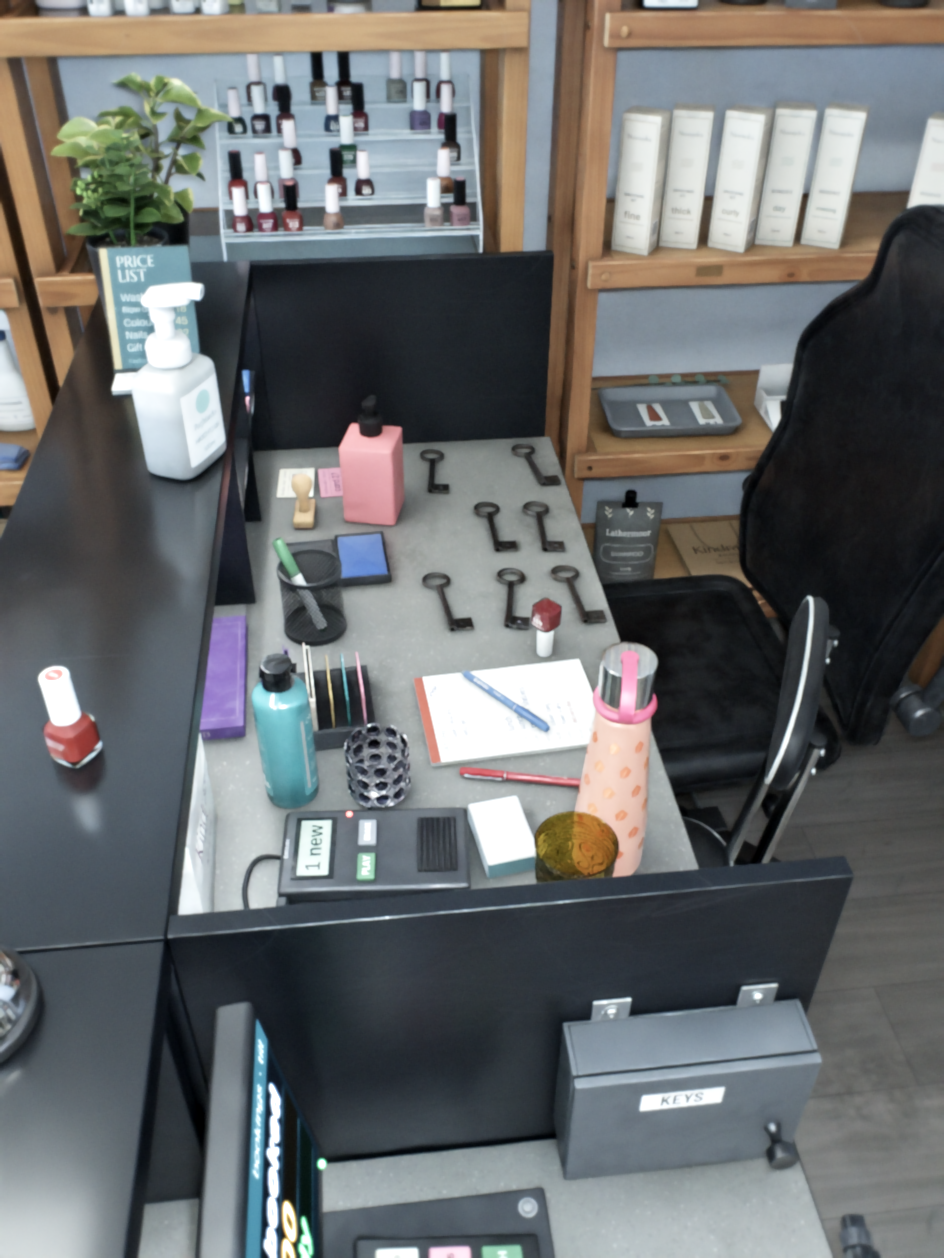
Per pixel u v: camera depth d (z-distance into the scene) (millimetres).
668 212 1794
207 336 1419
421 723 1303
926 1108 1704
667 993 801
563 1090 824
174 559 1025
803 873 741
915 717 1531
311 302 1669
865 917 1986
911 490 1545
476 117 1968
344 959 732
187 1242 845
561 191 1942
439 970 751
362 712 1296
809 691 1109
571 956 759
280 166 1718
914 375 1546
